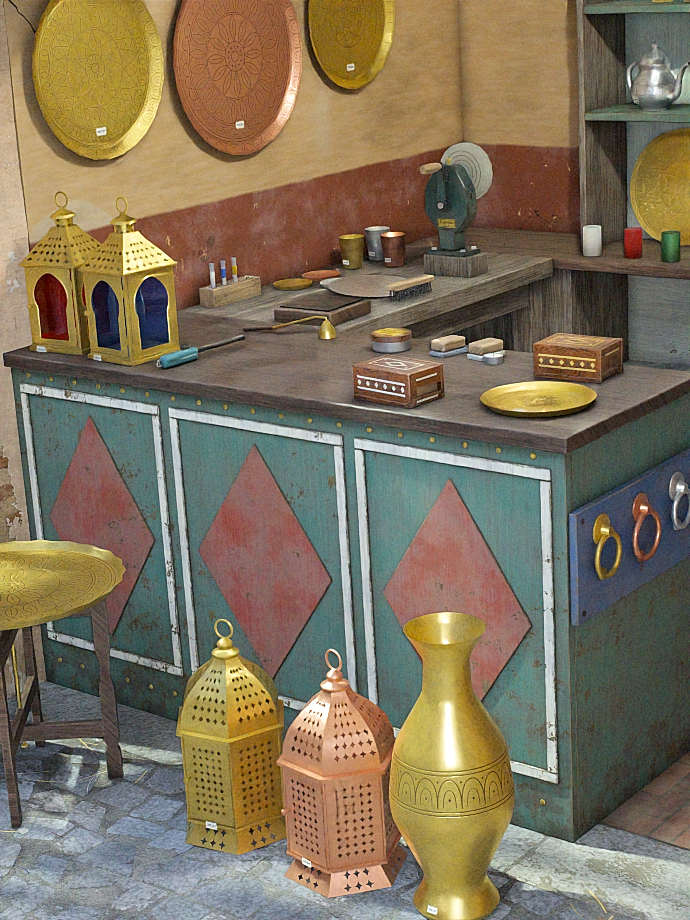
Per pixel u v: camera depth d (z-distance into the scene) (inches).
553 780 135.66
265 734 136.53
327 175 194.29
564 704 133.38
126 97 168.88
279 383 145.29
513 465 130.16
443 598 137.73
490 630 135.68
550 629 132.04
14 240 161.19
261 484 146.56
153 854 138.75
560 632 131.84
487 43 207.83
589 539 130.39
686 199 195.32
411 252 201.57
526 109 206.94
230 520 149.91
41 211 162.96
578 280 195.74
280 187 188.47
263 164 185.86
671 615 144.01
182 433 150.95
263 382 145.90
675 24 192.33
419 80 204.88
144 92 170.63
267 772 137.92
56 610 140.73
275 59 184.62
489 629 135.72
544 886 130.74
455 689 122.55
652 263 187.78
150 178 173.27
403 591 140.07
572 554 129.54
